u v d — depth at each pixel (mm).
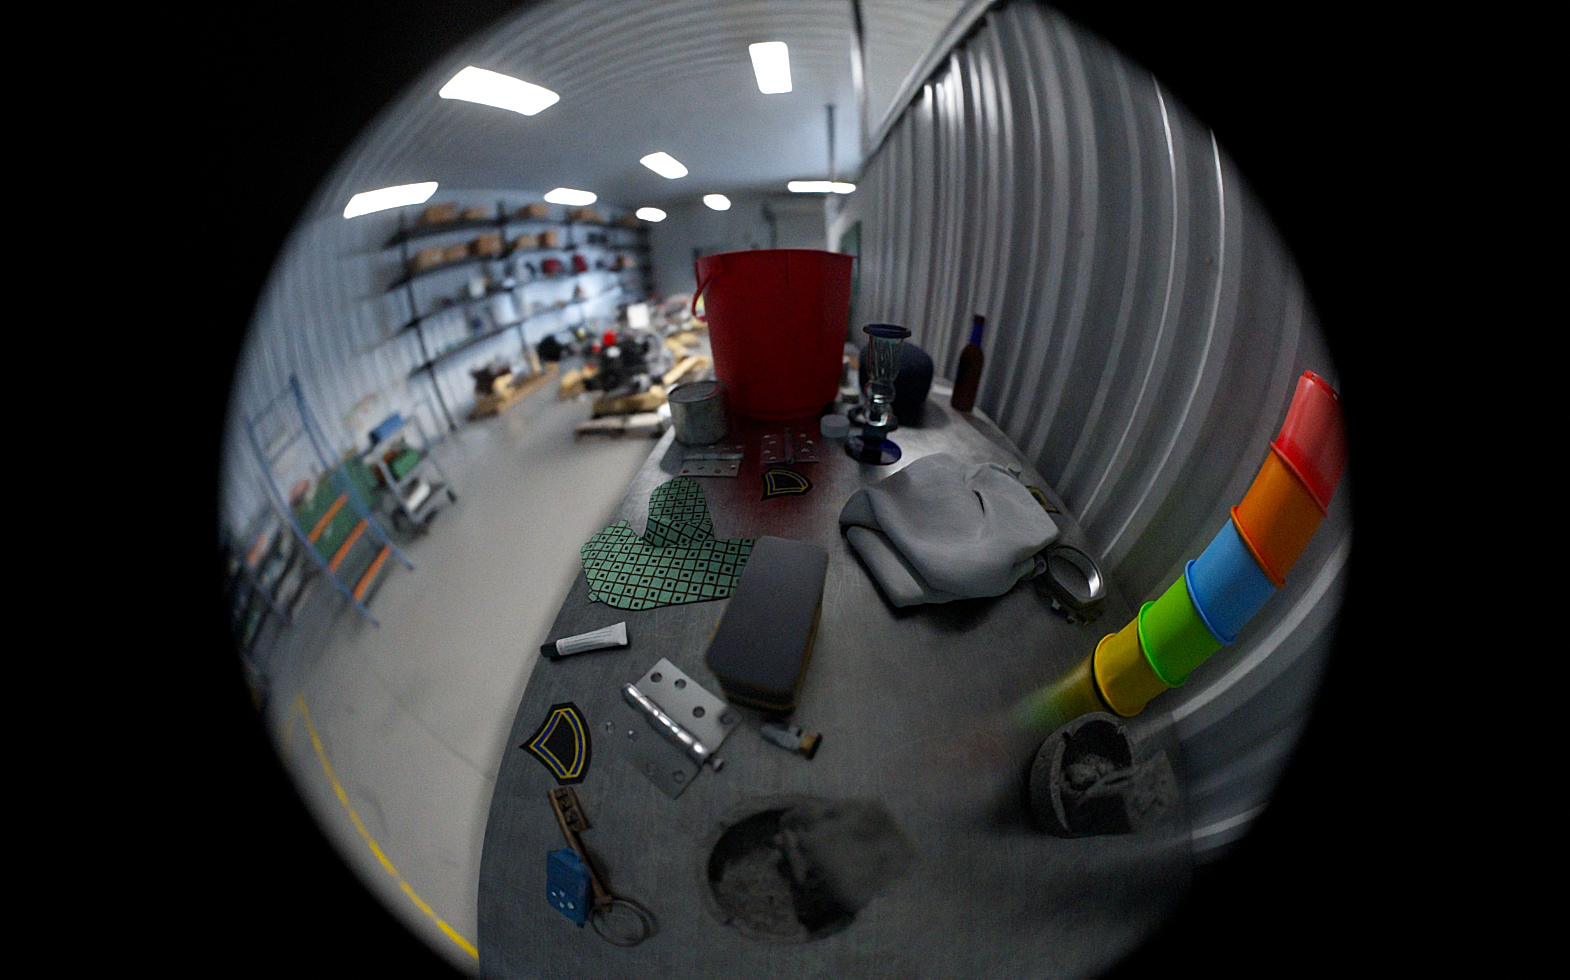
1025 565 274
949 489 359
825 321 496
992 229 477
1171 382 181
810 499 420
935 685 229
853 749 195
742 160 4811
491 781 576
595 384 2346
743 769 185
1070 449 409
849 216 2276
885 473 463
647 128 2567
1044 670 219
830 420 548
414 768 424
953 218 630
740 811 137
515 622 1158
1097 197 163
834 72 1454
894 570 299
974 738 188
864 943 69
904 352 615
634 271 8979
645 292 10091
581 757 175
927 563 282
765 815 149
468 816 409
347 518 1371
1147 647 144
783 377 539
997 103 209
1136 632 164
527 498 1907
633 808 152
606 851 118
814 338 503
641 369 2392
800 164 5215
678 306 4599
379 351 1694
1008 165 306
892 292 1352
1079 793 94
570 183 3782
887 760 186
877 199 1340
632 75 1061
